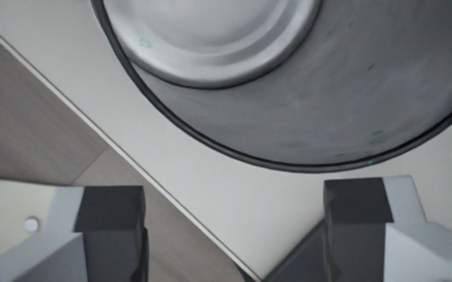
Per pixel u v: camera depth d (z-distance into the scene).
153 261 1.319
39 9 0.416
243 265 0.443
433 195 0.450
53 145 1.281
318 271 0.441
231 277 1.336
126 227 0.160
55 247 0.155
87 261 0.162
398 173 0.446
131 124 0.427
